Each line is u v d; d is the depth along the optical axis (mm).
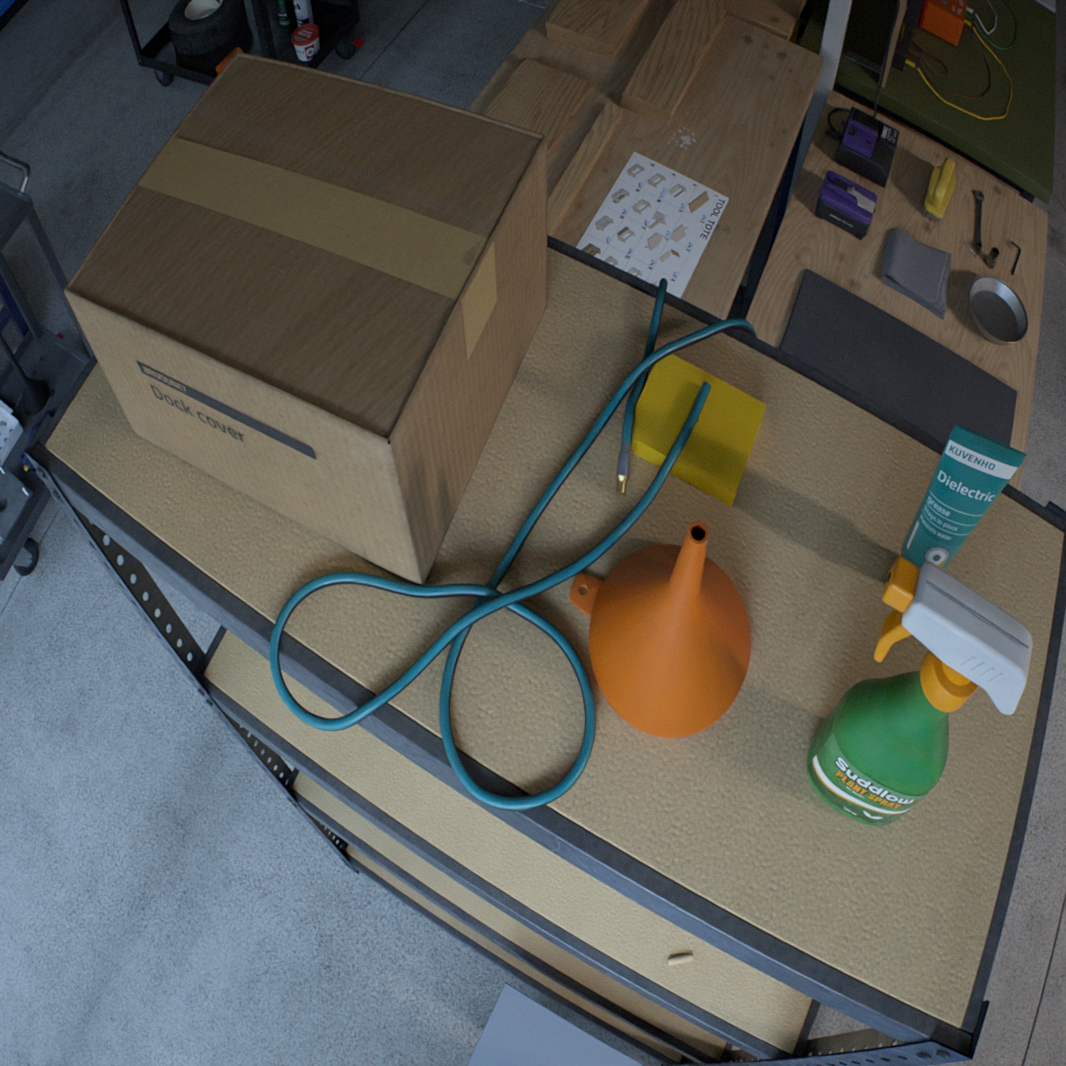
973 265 1714
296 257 571
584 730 602
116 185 2975
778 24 1883
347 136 619
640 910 997
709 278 1547
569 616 641
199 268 571
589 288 763
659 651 577
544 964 1403
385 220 582
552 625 630
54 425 717
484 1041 1219
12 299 2523
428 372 534
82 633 2246
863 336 1613
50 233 2894
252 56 667
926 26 2056
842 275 1688
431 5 3349
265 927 1946
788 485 684
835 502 677
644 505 664
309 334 544
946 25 2016
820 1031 1835
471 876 1017
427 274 561
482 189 592
